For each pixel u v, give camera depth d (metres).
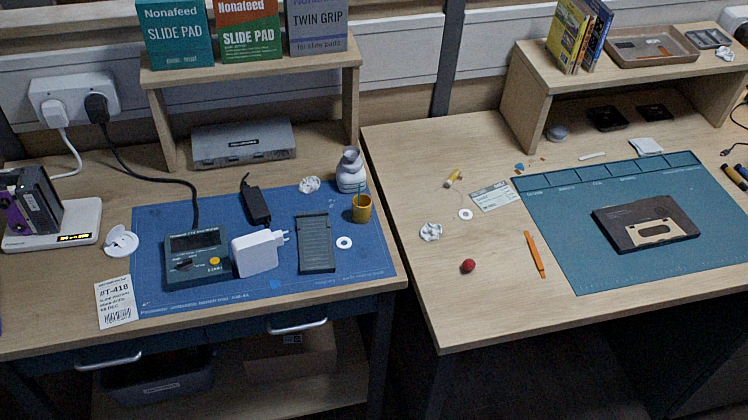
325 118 1.303
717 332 1.369
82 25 1.012
